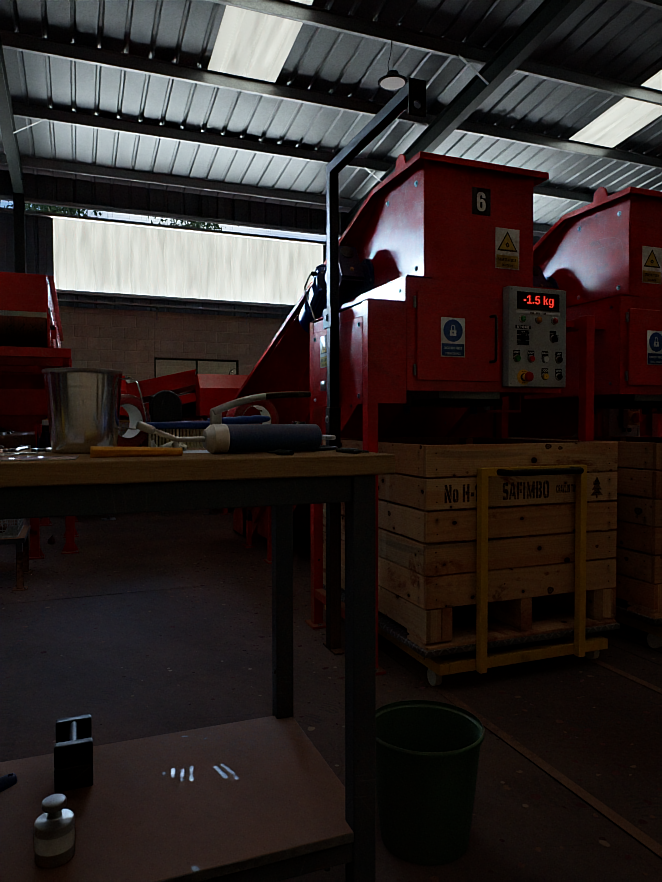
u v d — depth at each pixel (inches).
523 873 55.01
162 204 456.97
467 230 105.41
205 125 384.80
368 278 120.59
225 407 47.54
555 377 107.66
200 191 467.28
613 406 127.14
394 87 314.33
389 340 98.51
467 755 55.61
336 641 108.52
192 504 42.60
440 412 179.74
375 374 97.83
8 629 120.33
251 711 85.96
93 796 51.91
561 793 66.83
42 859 43.50
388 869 55.54
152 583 154.51
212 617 127.45
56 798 44.61
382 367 98.22
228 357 472.22
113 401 50.01
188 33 307.27
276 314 478.92
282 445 49.18
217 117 375.85
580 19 309.76
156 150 410.27
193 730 63.00
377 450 98.51
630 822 61.97
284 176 448.66
